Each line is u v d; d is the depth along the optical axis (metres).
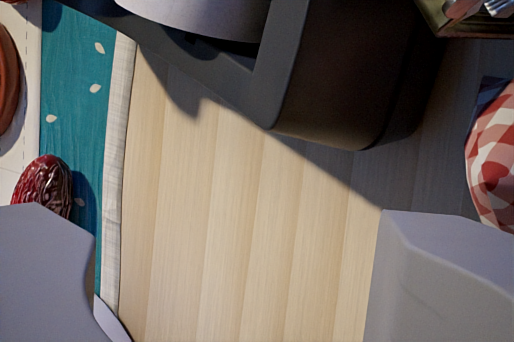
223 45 0.351
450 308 0.129
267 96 0.316
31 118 0.482
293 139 0.391
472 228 0.151
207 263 0.422
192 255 0.427
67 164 0.469
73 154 0.466
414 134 0.359
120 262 0.453
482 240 0.143
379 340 0.153
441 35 0.291
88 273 0.119
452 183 0.352
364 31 0.315
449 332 0.129
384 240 0.156
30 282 0.112
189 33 0.365
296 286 0.395
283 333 0.401
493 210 0.297
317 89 0.314
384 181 0.368
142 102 0.438
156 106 0.434
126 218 0.449
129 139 0.445
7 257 0.122
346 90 0.320
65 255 0.122
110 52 0.447
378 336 0.154
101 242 0.459
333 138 0.328
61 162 0.457
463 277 0.126
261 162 0.402
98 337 0.100
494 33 0.310
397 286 0.141
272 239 0.401
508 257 0.134
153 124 0.435
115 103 0.448
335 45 0.311
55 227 0.136
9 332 0.100
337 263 0.383
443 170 0.353
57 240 0.129
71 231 0.134
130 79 0.441
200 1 0.337
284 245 0.398
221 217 0.416
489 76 0.341
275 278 0.401
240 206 0.410
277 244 0.400
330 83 0.316
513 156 0.290
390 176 0.366
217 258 0.419
